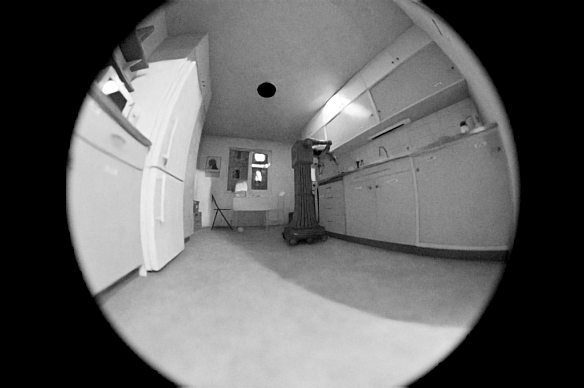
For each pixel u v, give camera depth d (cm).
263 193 380.2
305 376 16.1
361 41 104.5
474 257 37.5
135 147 47.2
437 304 27.4
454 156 56.6
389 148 161.3
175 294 45.4
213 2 45.4
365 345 24.1
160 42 57.4
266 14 76.0
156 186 66.9
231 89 193.3
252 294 61.3
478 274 24.7
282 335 33.8
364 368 15.2
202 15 56.6
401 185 100.8
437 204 71.1
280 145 422.1
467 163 47.4
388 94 122.7
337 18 78.7
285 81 189.4
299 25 93.1
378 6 48.7
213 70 144.9
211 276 75.0
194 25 65.3
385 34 83.1
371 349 21.6
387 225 112.1
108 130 24.0
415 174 90.0
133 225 47.1
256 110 262.0
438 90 66.1
